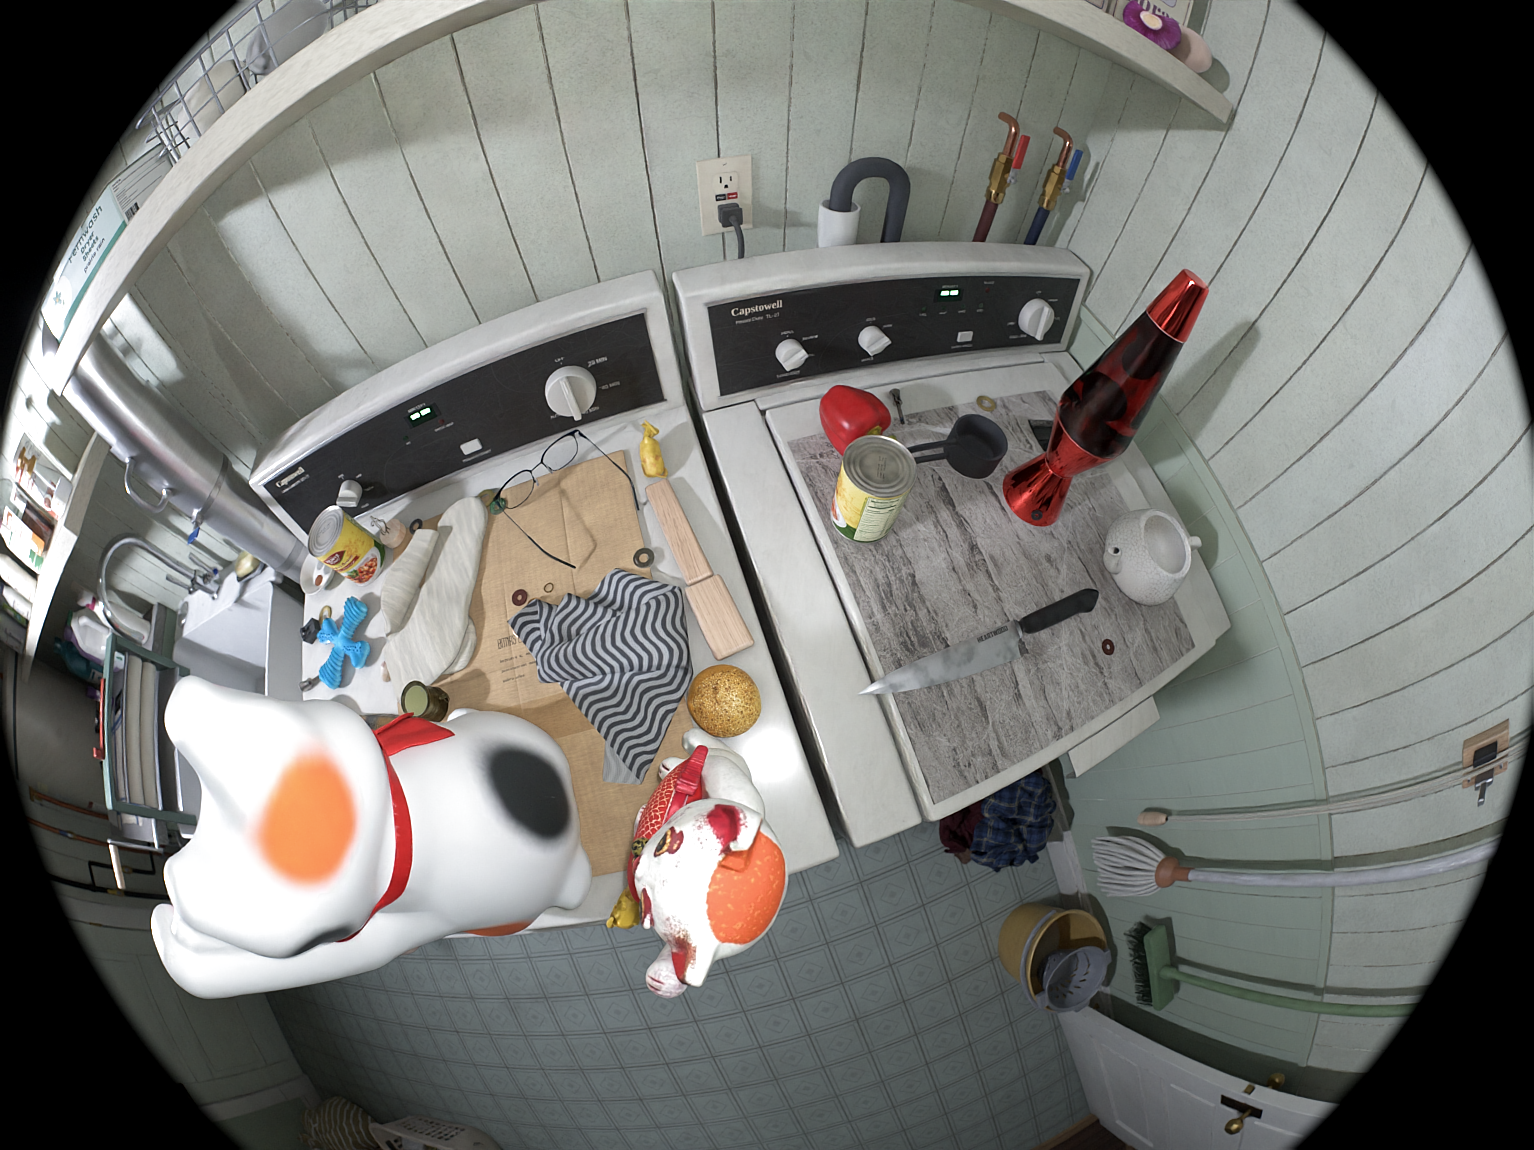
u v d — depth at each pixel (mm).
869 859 1203
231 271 233
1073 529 557
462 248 422
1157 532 524
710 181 464
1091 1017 743
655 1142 758
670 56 296
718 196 485
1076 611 490
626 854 422
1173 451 581
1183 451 554
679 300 518
